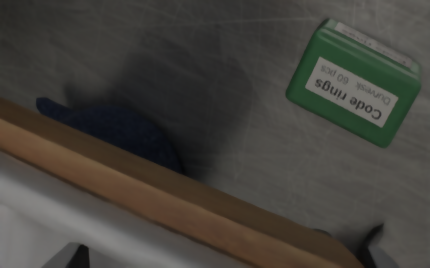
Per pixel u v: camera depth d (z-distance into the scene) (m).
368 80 0.350
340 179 0.419
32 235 0.172
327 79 0.356
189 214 0.142
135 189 0.145
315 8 0.385
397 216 0.416
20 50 0.457
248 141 0.429
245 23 0.402
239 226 0.138
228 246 0.140
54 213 0.137
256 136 0.426
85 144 0.165
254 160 0.433
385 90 0.349
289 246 0.136
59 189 0.147
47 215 0.138
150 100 0.440
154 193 0.143
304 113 0.411
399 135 0.397
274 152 0.426
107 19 0.428
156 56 0.427
